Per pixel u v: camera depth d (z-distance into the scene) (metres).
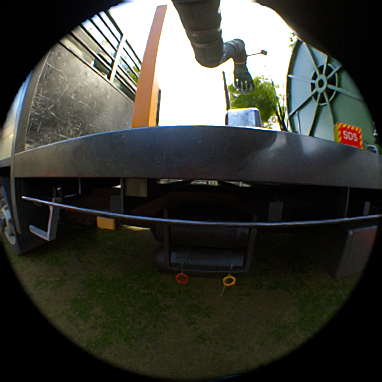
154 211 1.157
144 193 0.356
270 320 0.611
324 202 0.571
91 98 0.953
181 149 0.317
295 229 0.927
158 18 0.317
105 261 1.251
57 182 0.743
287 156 0.289
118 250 1.521
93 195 1.224
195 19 0.137
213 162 0.311
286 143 0.287
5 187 0.679
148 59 0.337
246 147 0.300
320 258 0.585
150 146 0.325
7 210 0.778
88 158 0.349
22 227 0.466
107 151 0.339
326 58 0.948
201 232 0.782
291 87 2.072
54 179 0.716
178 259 0.828
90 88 0.907
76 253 1.258
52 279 0.766
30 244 0.808
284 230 1.043
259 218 1.064
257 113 0.484
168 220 0.345
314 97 1.492
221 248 0.881
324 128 1.429
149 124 0.356
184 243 0.817
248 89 0.529
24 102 0.406
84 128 0.955
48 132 0.629
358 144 0.583
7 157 0.584
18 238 0.691
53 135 0.673
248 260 0.508
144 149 0.327
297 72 1.737
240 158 0.304
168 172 0.324
